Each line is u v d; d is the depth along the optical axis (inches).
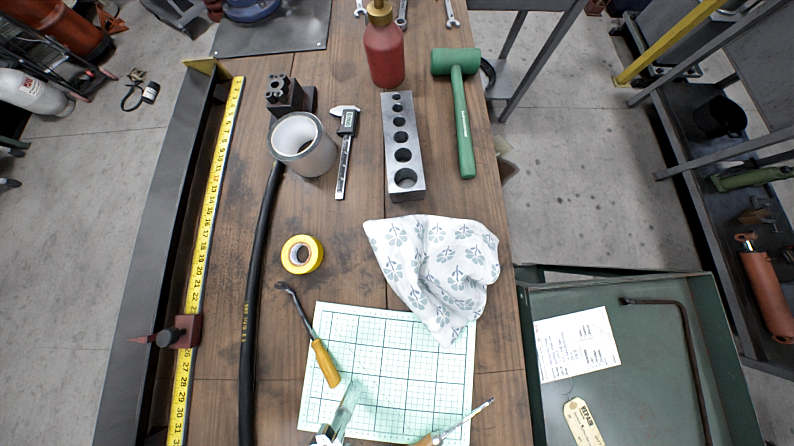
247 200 13.66
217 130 15.01
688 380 14.40
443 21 17.78
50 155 53.97
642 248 48.09
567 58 62.51
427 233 12.94
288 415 10.70
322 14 17.81
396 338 11.62
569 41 64.40
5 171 52.72
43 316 43.43
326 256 12.81
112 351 9.95
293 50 16.73
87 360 41.37
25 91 48.59
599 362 14.74
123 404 9.85
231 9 17.04
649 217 50.00
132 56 63.05
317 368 11.20
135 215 49.64
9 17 41.77
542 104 57.95
